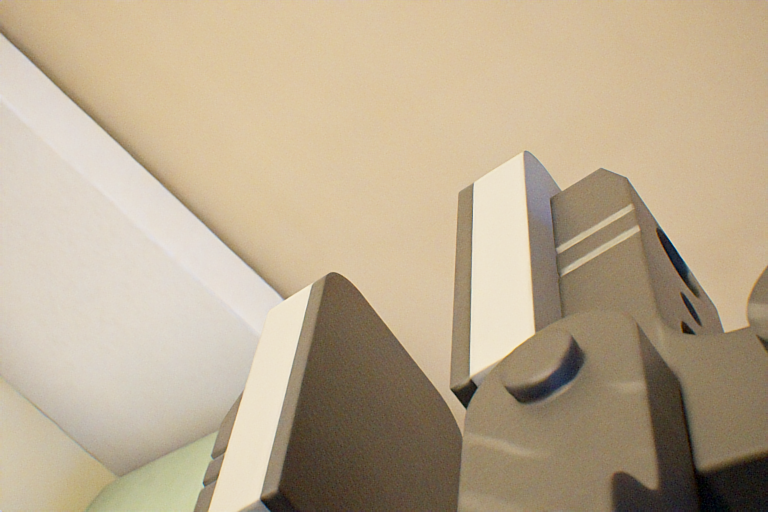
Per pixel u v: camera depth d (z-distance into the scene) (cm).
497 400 8.6
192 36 40.6
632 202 11.0
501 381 8.4
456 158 39.3
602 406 7.8
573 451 7.6
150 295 46.8
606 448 7.5
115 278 47.0
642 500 6.5
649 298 9.6
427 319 44.6
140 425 53.0
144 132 44.5
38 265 48.6
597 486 6.3
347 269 44.7
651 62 34.2
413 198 41.1
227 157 43.6
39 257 48.2
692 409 8.2
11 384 55.3
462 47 36.5
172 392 50.3
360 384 12.1
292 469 10.2
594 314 8.8
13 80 43.6
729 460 7.6
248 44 39.8
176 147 44.3
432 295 43.7
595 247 10.8
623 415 7.6
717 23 32.7
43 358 52.8
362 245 43.6
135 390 51.4
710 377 8.4
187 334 47.4
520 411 8.3
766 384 8.0
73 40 43.0
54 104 44.1
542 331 9.0
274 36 39.2
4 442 54.5
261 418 11.0
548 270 10.6
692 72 33.9
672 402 8.1
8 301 51.1
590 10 34.0
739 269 37.5
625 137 36.1
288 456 10.2
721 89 33.9
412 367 13.5
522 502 7.5
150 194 45.1
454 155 39.2
